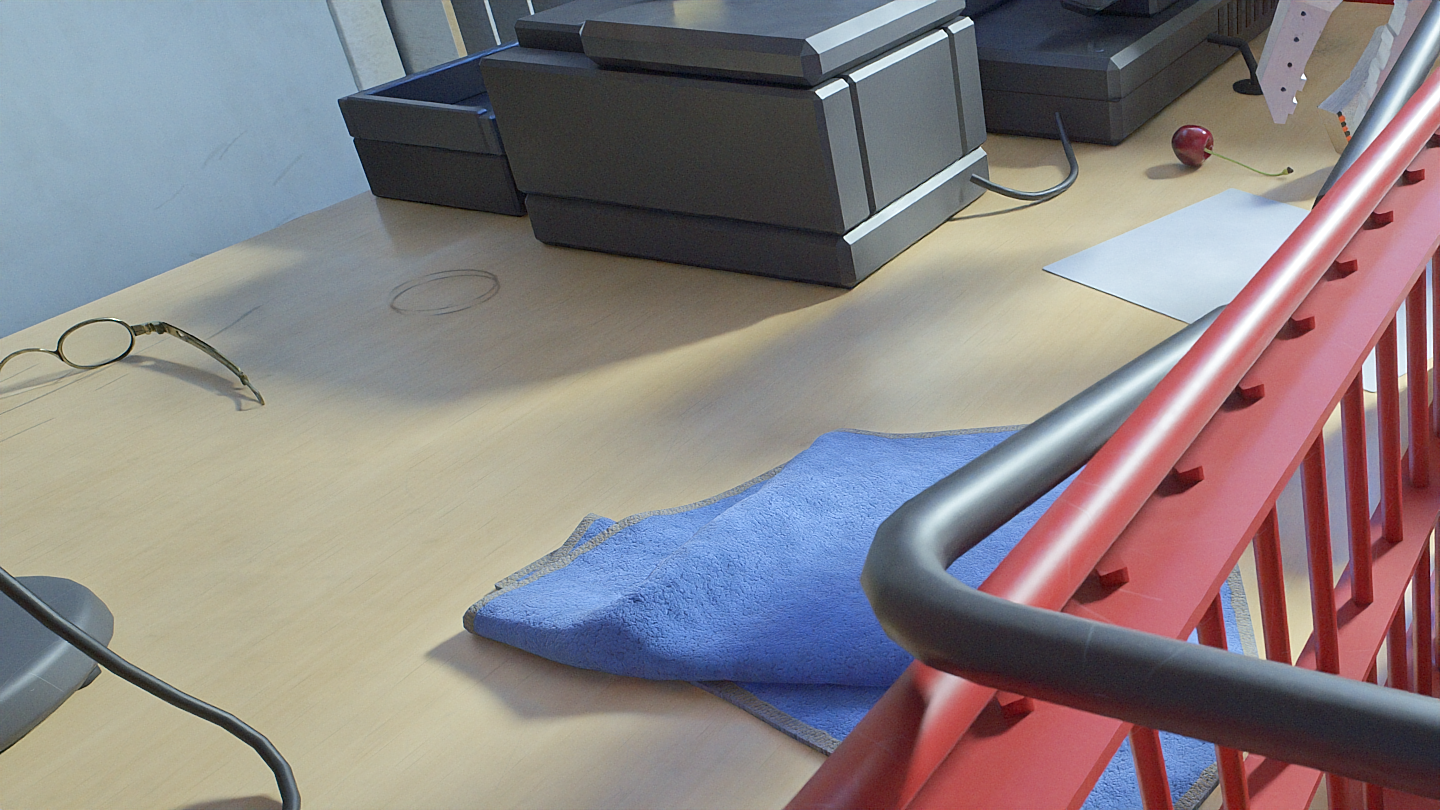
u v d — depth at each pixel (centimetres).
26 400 59.6
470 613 44.9
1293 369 23.3
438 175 77.4
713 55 63.5
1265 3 106.6
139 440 56.6
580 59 67.9
